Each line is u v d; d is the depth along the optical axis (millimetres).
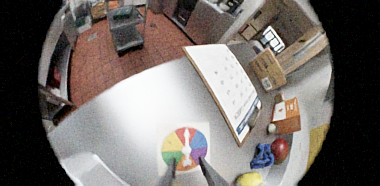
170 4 1424
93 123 85
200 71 209
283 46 4607
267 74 301
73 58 618
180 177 101
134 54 1126
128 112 122
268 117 275
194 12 1185
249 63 360
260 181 64
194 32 1432
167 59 1301
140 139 112
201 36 1371
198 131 148
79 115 74
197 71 206
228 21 1156
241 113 204
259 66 323
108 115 105
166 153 113
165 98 156
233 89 226
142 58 1152
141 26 1413
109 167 64
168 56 1332
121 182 55
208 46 268
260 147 166
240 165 144
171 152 116
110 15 657
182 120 151
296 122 148
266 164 134
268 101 324
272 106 333
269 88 312
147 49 1243
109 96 117
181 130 138
